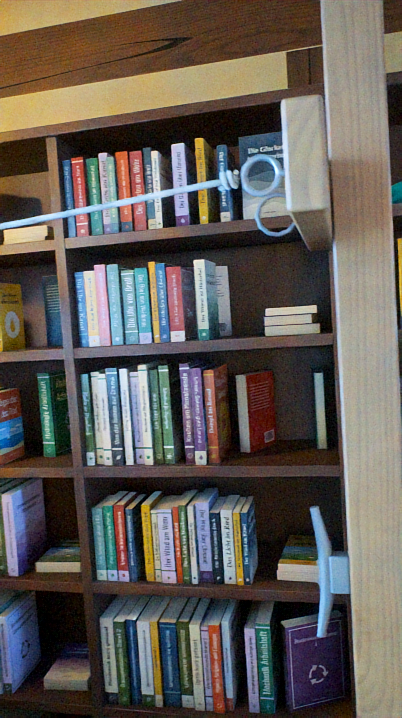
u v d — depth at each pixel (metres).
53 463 1.551
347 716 1.434
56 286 1.659
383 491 0.462
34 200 1.761
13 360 1.506
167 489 1.741
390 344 0.452
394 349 0.452
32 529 1.655
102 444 1.503
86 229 1.453
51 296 1.673
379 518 0.464
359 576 0.472
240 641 1.605
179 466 1.431
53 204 1.446
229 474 1.403
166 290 1.430
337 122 0.447
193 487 1.723
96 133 1.429
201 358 1.686
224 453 1.503
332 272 1.311
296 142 0.317
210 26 1.616
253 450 1.530
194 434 1.431
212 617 1.498
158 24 1.647
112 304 1.454
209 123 1.411
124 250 1.557
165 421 1.459
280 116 1.395
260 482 1.677
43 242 1.462
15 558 1.576
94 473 1.481
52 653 1.799
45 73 1.733
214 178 1.473
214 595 1.436
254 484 1.681
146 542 1.490
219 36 1.612
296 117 0.316
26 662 1.685
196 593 1.446
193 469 1.422
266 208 1.387
